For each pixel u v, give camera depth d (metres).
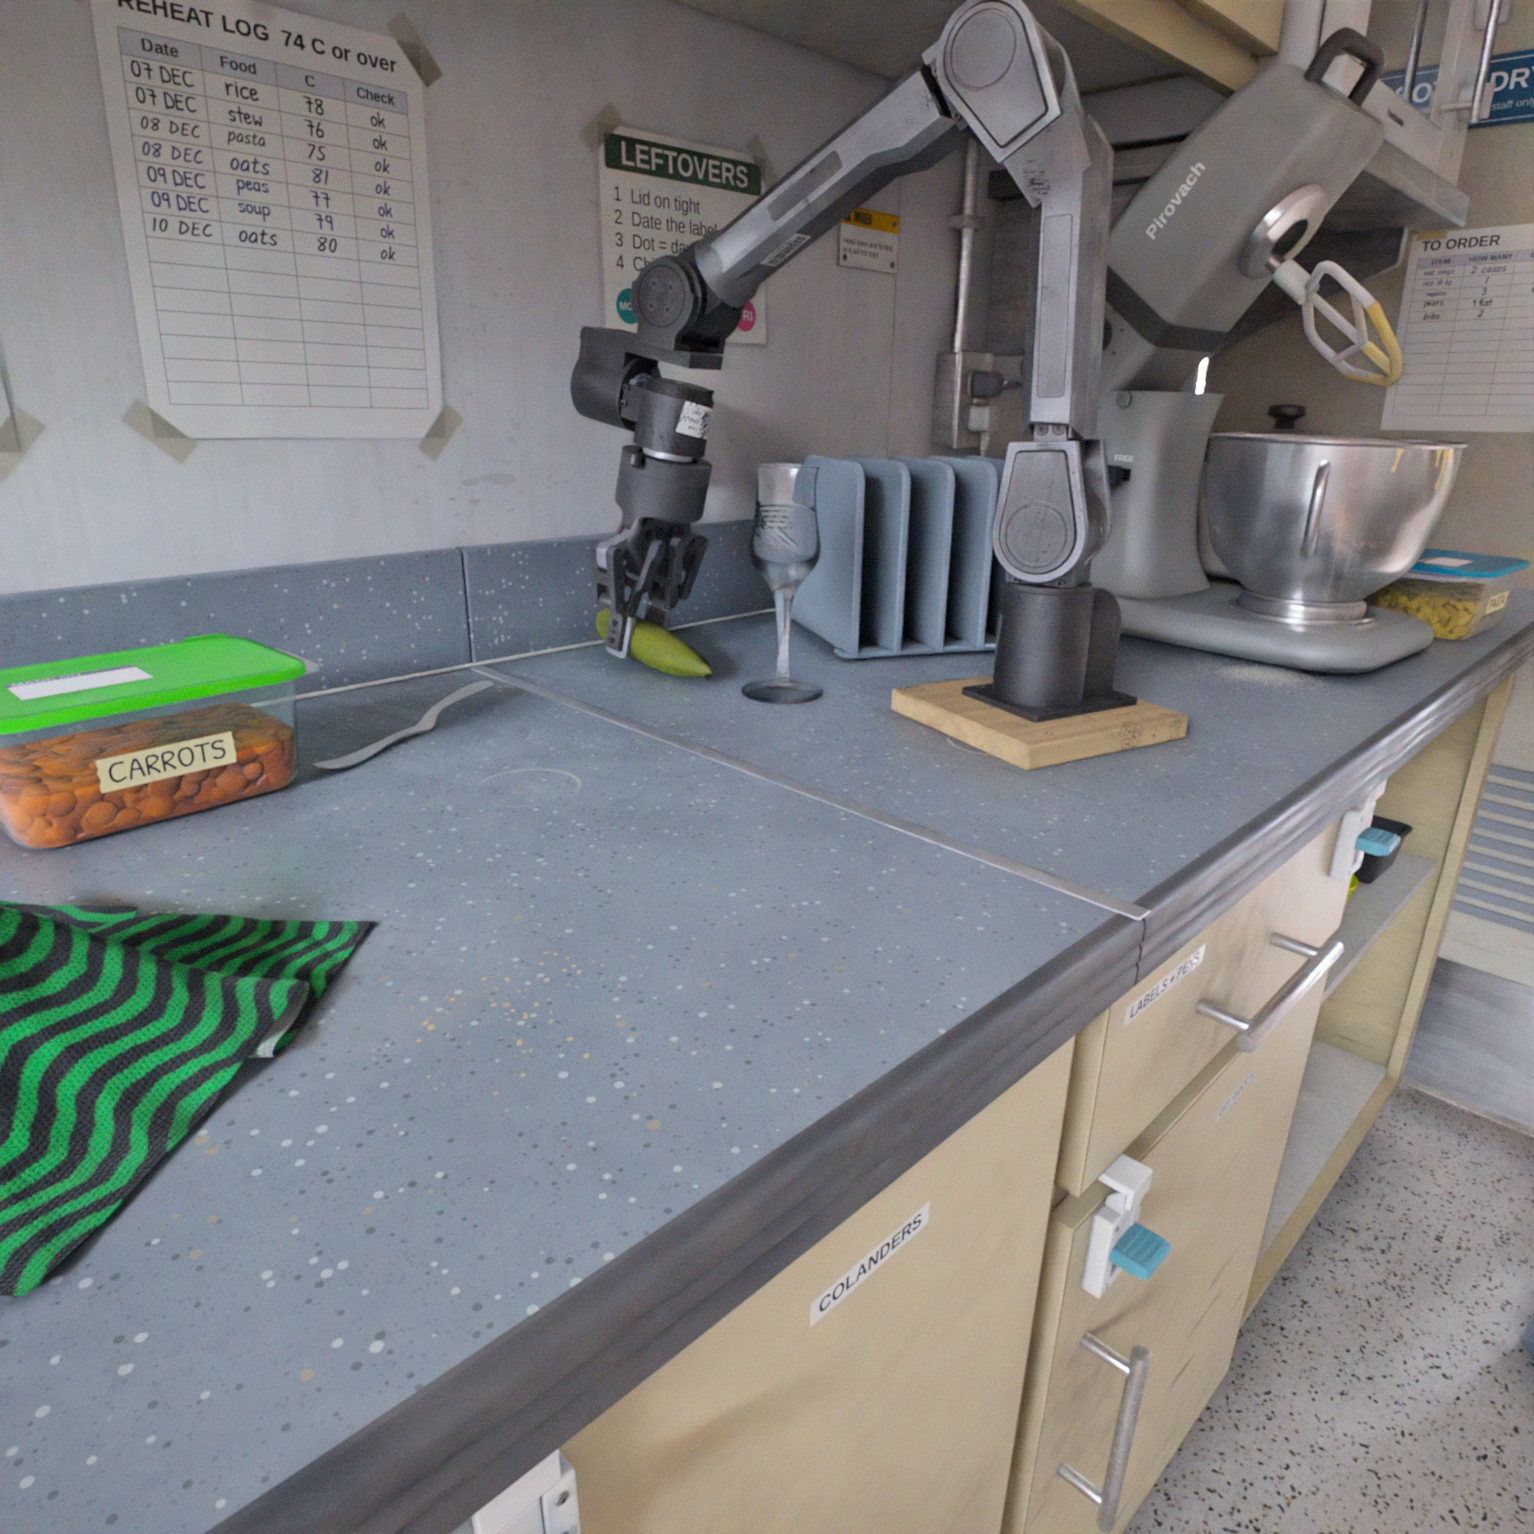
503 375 0.841
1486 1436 1.151
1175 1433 0.967
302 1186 0.294
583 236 0.860
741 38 0.919
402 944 0.426
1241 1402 1.195
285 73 0.670
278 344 0.711
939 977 0.408
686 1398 0.345
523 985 0.398
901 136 0.636
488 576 0.852
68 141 0.600
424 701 0.764
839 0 0.848
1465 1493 1.088
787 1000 0.391
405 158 0.739
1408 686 0.852
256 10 0.649
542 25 0.786
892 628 0.899
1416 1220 1.470
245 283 0.686
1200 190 0.887
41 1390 0.230
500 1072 0.346
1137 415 0.985
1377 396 1.546
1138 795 0.602
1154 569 1.021
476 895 0.469
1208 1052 0.693
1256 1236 0.990
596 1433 0.315
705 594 1.031
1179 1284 0.812
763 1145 0.314
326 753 0.650
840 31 0.921
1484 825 1.575
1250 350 1.660
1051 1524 0.731
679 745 0.673
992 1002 0.391
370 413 0.770
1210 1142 0.761
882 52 0.975
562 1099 0.333
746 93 0.938
